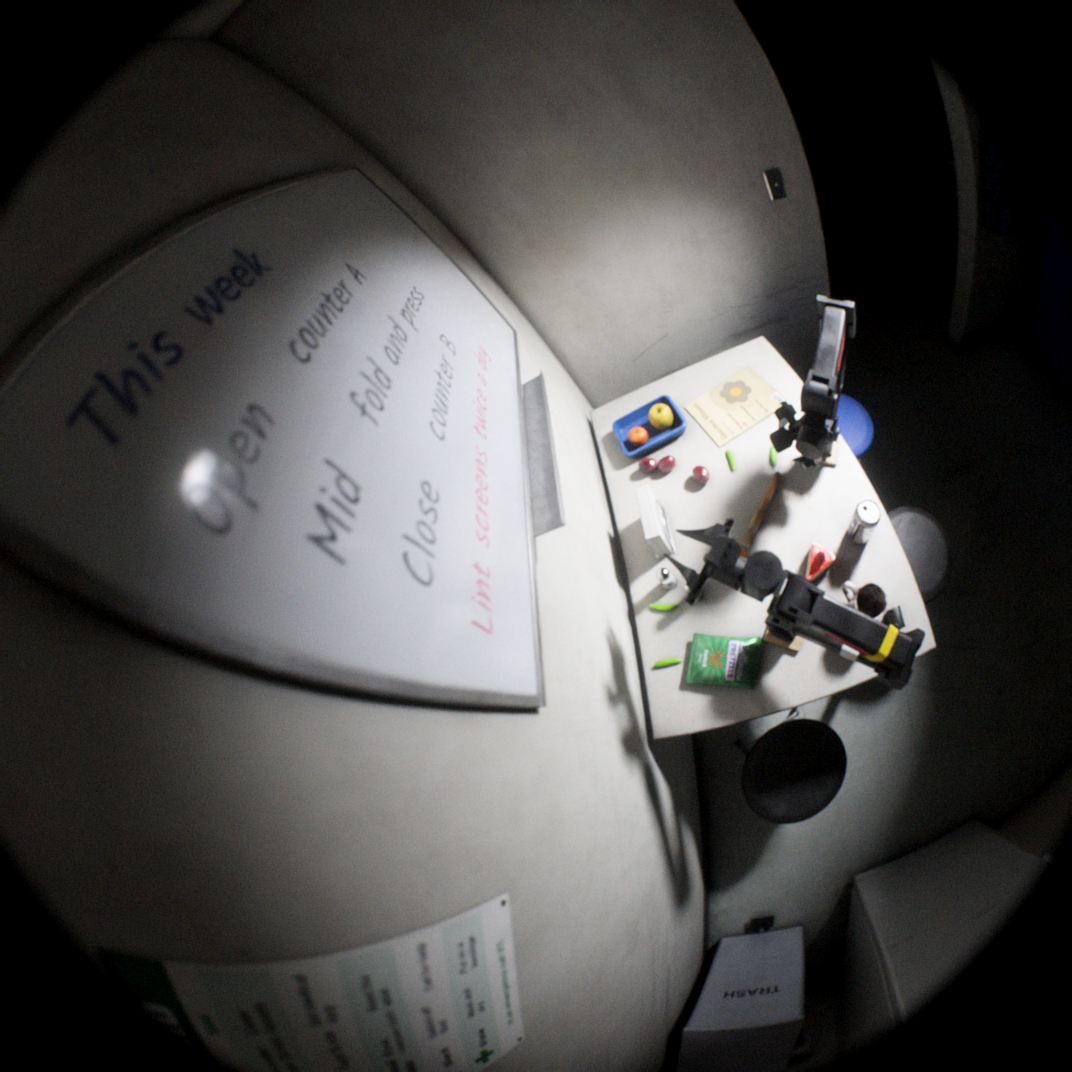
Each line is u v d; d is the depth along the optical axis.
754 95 0.362
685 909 0.620
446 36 0.281
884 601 0.487
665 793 0.752
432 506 0.398
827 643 0.483
